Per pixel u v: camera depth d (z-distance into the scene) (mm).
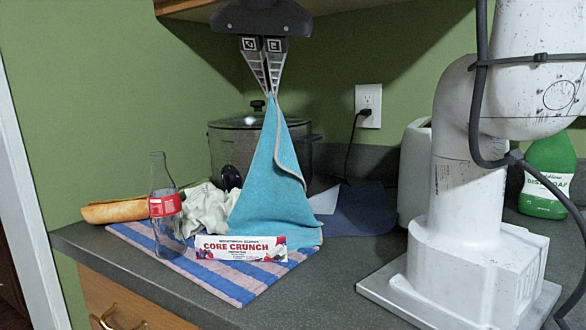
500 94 241
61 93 666
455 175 347
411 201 552
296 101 1010
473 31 717
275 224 606
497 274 321
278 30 408
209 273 480
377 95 854
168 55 864
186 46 909
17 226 676
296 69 983
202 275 476
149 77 825
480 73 242
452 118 338
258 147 533
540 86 225
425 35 771
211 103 1006
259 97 1085
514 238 372
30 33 613
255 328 373
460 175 344
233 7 395
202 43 954
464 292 341
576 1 206
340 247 548
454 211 356
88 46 699
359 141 927
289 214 569
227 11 400
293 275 474
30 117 626
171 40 867
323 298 420
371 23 832
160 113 862
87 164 721
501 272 318
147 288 481
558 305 387
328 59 919
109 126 754
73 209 706
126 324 617
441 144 356
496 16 232
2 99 582
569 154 577
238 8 394
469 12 712
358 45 864
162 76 856
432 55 773
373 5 805
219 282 457
